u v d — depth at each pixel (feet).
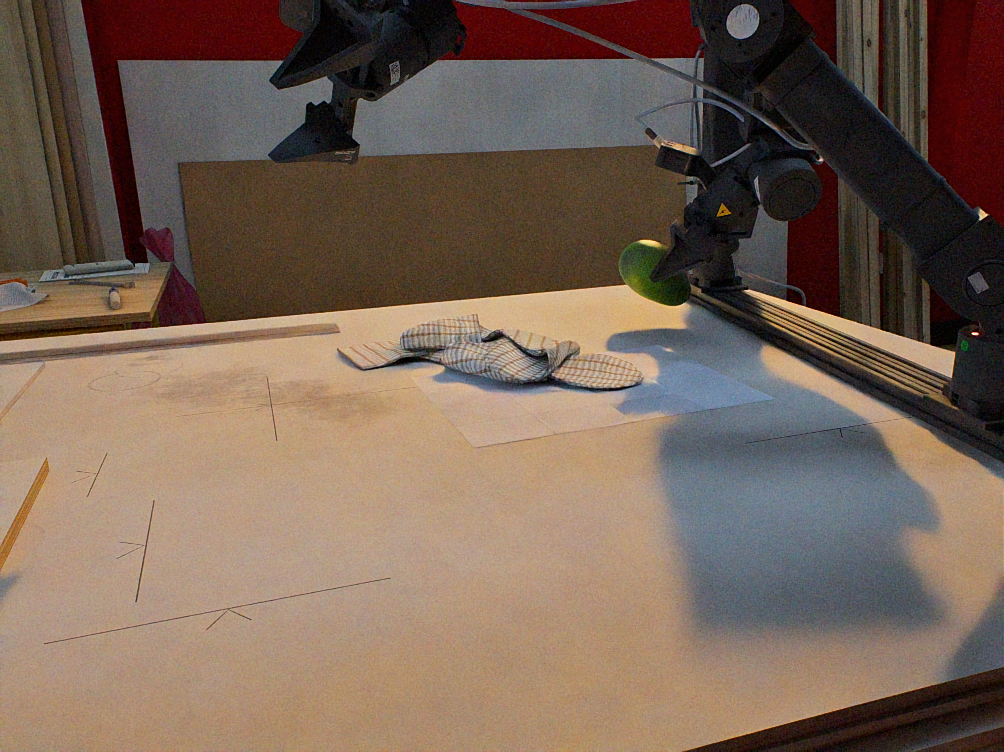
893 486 1.908
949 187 1.994
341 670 1.319
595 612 1.452
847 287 10.421
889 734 1.268
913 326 10.806
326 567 1.624
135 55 8.453
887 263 10.603
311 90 8.974
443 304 3.927
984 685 1.305
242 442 2.279
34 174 7.560
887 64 10.251
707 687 1.257
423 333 2.990
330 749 1.155
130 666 1.346
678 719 1.193
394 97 9.245
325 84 9.006
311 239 9.178
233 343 3.322
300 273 9.193
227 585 1.572
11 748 1.180
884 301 10.726
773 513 1.793
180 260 8.887
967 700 1.285
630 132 10.153
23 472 2.023
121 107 8.543
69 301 5.219
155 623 1.460
